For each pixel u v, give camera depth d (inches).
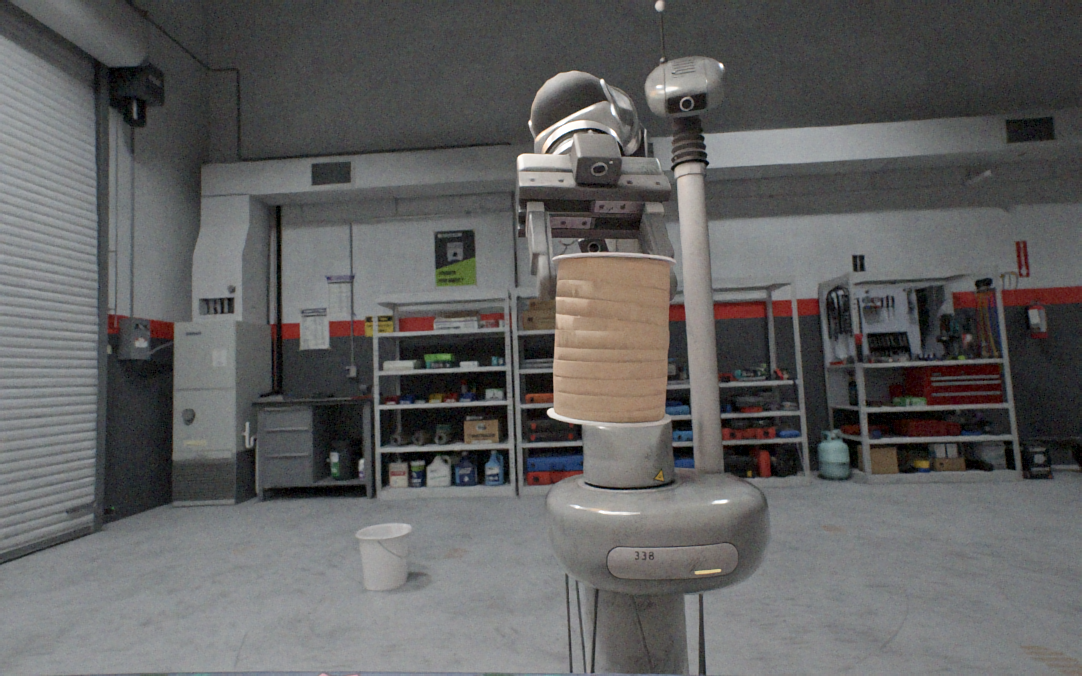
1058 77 213.92
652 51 222.61
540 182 15.43
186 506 190.62
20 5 147.96
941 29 217.46
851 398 197.86
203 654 84.01
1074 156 207.33
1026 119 202.77
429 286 220.12
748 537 30.61
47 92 158.02
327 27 230.22
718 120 219.24
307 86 228.79
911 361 192.04
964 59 216.18
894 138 199.10
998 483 176.54
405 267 221.17
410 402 191.83
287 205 225.49
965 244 211.06
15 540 141.18
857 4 219.84
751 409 184.29
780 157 200.63
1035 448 181.21
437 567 117.89
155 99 181.07
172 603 104.72
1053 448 204.29
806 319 211.94
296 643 85.82
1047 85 213.91
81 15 154.06
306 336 221.09
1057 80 213.86
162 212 200.69
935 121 198.84
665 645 33.36
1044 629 82.22
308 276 222.88
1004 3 216.98
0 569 132.88
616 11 224.57
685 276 39.99
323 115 227.53
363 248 222.59
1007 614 86.96
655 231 15.10
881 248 212.48
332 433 210.43
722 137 202.21
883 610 89.00
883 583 99.75
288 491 210.77
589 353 12.21
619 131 17.99
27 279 148.21
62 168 160.64
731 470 184.76
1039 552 113.91
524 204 16.10
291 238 224.39
